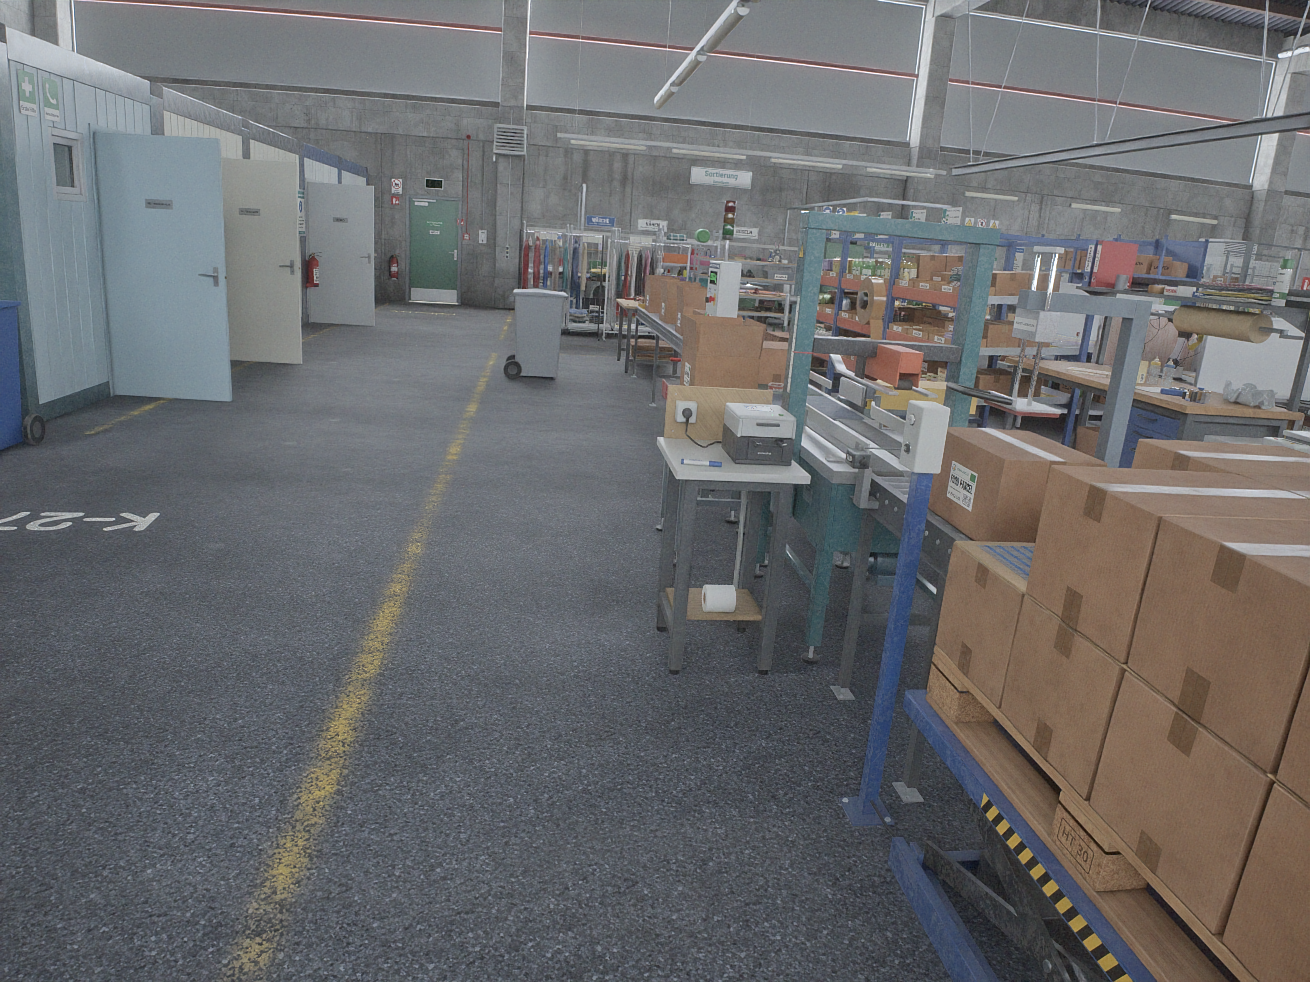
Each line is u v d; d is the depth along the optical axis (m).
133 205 6.532
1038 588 1.573
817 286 3.177
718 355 3.937
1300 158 19.704
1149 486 1.443
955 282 6.452
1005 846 1.730
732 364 3.957
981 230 3.191
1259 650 1.072
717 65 17.560
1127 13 18.166
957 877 1.944
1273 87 19.047
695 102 17.711
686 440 3.246
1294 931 0.992
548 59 17.124
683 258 13.991
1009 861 1.701
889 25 17.754
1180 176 19.372
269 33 16.334
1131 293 5.489
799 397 3.287
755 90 17.792
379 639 3.147
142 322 6.779
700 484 2.870
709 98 17.723
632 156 17.746
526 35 16.453
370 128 16.923
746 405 3.072
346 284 12.853
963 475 2.372
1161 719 1.241
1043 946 1.567
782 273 13.465
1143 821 1.265
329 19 16.406
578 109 17.385
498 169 17.068
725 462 2.953
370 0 16.407
